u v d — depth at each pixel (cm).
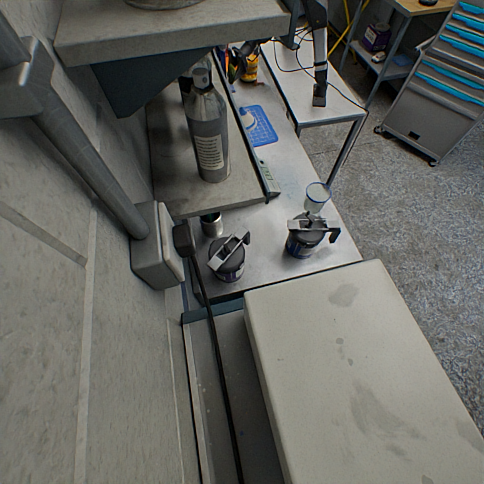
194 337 44.9
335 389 27.3
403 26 197.1
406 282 173.2
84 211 20.2
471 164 225.7
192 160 52.0
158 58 29.2
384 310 31.3
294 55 156.6
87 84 27.2
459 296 167.7
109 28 21.8
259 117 125.7
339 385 27.5
